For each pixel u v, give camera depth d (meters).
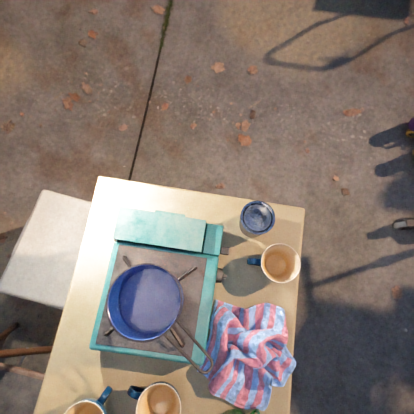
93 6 1.984
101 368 0.906
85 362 0.908
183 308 0.870
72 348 0.915
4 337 1.372
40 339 1.592
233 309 0.942
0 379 1.138
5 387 1.133
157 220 0.905
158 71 1.912
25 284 1.322
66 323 0.928
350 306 1.664
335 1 2.038
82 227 1.376
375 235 1.744
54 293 1.318
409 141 1.861
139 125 1.838
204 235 0.972
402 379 1.604
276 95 1.902
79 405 0.860
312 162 1.821
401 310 1.668
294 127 1.863
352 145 1.848
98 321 0.859
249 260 0.921
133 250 0.898
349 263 1.709
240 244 0.987
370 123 1.879
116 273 0.884
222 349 0.881
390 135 1.866
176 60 1.930
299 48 1.969
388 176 1.815
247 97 1.894
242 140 1.834
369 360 1.615
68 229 1.372
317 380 1.589
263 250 0.986
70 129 1.820
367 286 1.687
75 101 1.856
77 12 1.972
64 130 1.818
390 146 1.853
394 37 1.995
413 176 1.819
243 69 1.931
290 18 2.008
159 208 1.004
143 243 0.895
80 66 1.902
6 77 1.871
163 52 1.938
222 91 1.898
